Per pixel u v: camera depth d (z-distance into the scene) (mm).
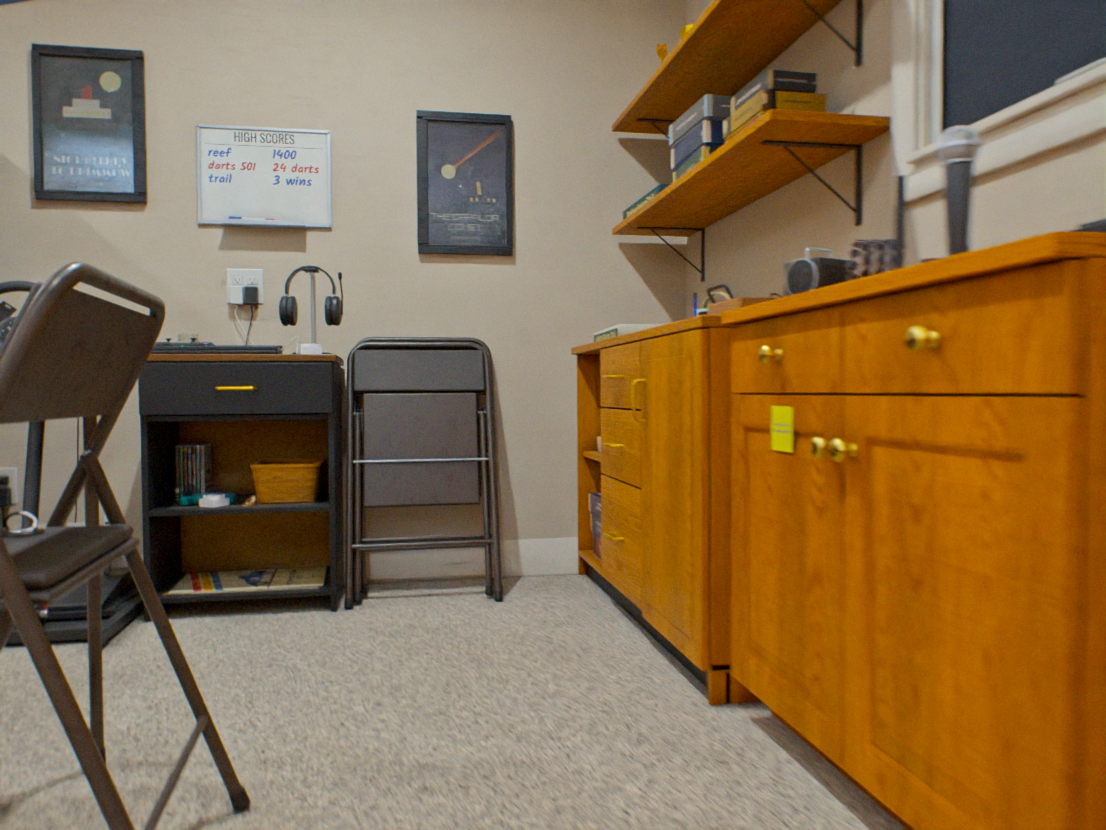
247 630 2330
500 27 2949
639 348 2155
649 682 1894
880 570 1169
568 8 2992
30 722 1686
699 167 2143
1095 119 1267
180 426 2767
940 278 999
